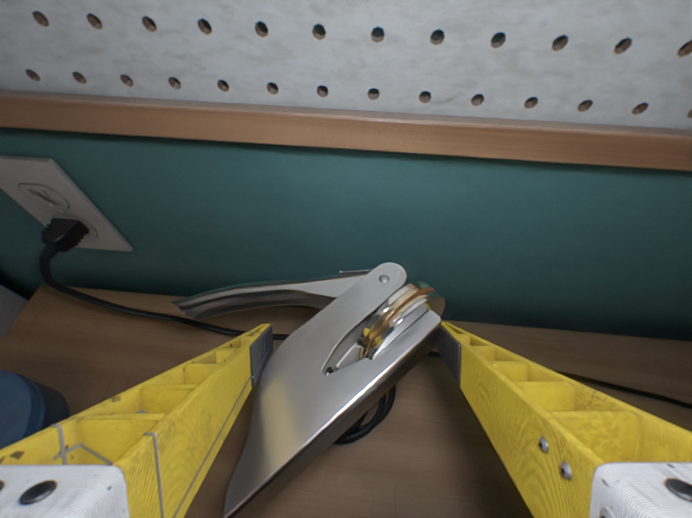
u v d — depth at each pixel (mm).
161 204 276
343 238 292
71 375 332
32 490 51
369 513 269
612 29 127
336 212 264
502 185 226
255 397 131
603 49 133
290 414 125
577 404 86
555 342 357
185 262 352
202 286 395
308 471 286
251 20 136
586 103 155
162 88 164
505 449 89
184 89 164
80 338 355
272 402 128
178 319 305
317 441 121
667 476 52
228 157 228
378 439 301
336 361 159
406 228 272
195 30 141
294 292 181
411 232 276
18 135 229
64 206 282
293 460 116
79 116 175
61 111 173
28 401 272
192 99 168
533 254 285
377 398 142
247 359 123
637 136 155
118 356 344
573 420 71
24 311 374
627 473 53
